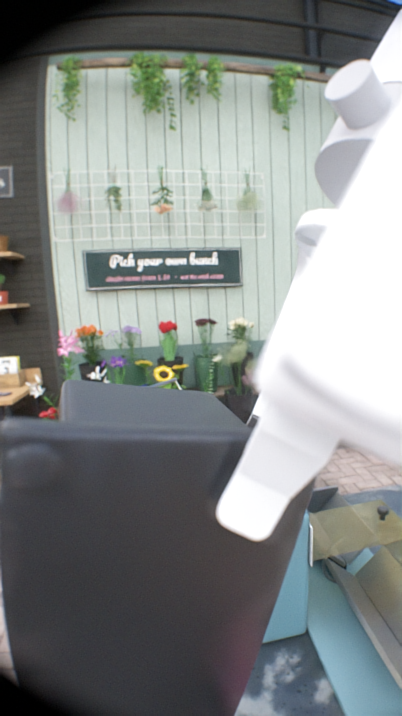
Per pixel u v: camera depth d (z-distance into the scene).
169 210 2.482
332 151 0.134
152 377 2.821
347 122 0.120
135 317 2.703
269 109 2.633
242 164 2.667
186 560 0.117
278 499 0.105
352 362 0.052
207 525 0.117
